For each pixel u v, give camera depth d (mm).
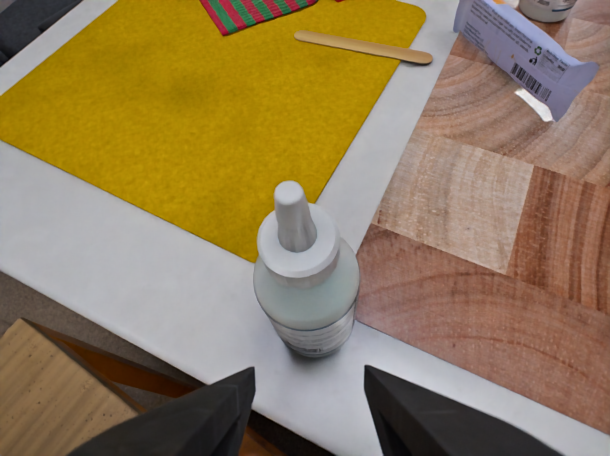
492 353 256
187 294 285
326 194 323
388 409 108
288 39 418
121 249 305
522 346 258
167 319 277
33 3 994
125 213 321
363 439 236
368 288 281
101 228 315
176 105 376
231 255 299
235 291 285
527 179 322
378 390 117
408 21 425
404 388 108
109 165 343
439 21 428
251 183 328
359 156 341
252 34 424
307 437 240
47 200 330
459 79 381
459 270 285
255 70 396
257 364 259
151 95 384
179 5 455
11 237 314
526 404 242
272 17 433
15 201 331
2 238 314
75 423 328
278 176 330
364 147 346
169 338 270
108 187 331
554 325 264
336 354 261
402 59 394
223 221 311
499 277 282
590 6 429
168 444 75
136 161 344
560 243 293
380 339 264
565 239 294
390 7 439
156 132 360
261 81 388
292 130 355
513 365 252
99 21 446
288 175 331
